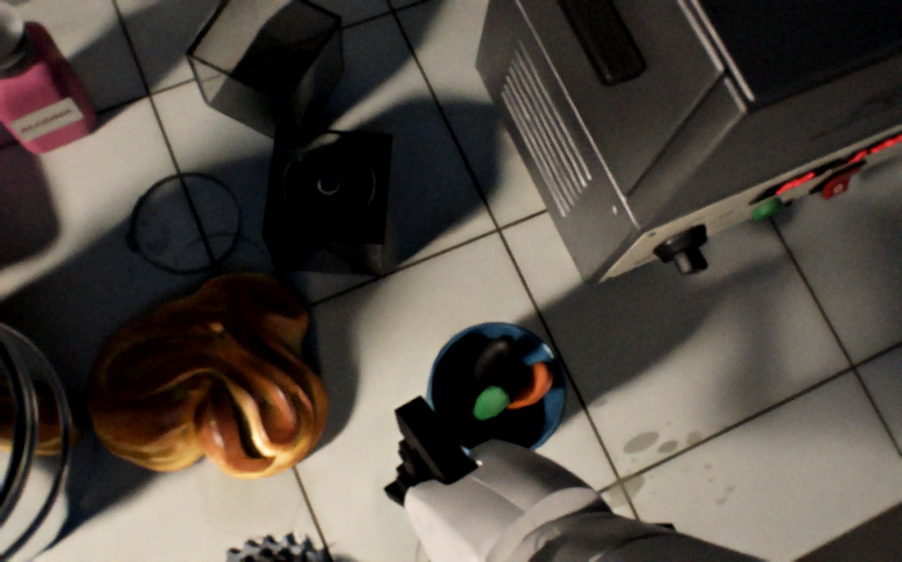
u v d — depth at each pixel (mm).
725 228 623
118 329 586
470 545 257
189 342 542
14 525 457
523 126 595
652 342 618
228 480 564
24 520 467
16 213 603
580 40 411
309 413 552
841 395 619
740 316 630
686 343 620
